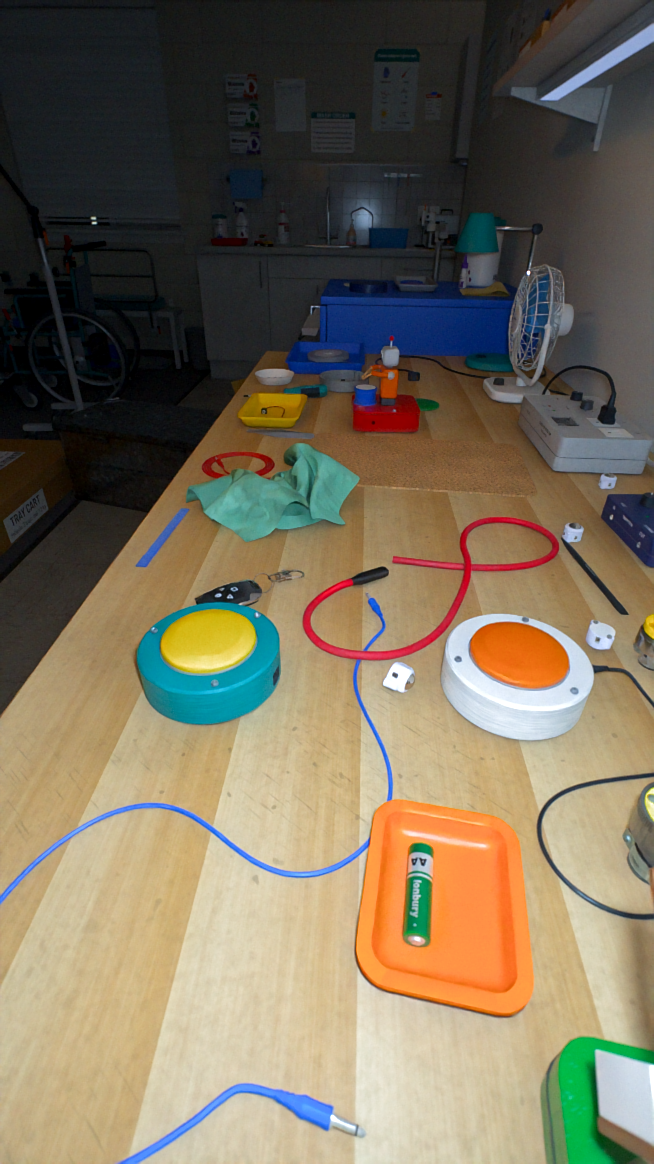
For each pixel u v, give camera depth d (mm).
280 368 1356
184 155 3966
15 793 353
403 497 738
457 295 1513
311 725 405
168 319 4582
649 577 581
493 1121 228
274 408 1062
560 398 961
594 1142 199
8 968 272
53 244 4319
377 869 300
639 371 949
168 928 288
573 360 1241
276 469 814
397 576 575
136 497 2340
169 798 352
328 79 3697
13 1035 250
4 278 4407
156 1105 231
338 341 1513
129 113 3877
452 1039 251
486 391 1171
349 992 265
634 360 968
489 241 1228
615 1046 222
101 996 263
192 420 2314
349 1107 231
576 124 1279
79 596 1834
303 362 1282
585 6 693
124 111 3870
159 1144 219
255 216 4143
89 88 3798
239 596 523
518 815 346
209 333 4085
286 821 340
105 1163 216
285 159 3952
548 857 320
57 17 3607
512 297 1493
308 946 282
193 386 4099
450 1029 254
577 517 696
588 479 800
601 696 434
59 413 3268
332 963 276
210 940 283
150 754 381
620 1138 162
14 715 408
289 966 274
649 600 545
